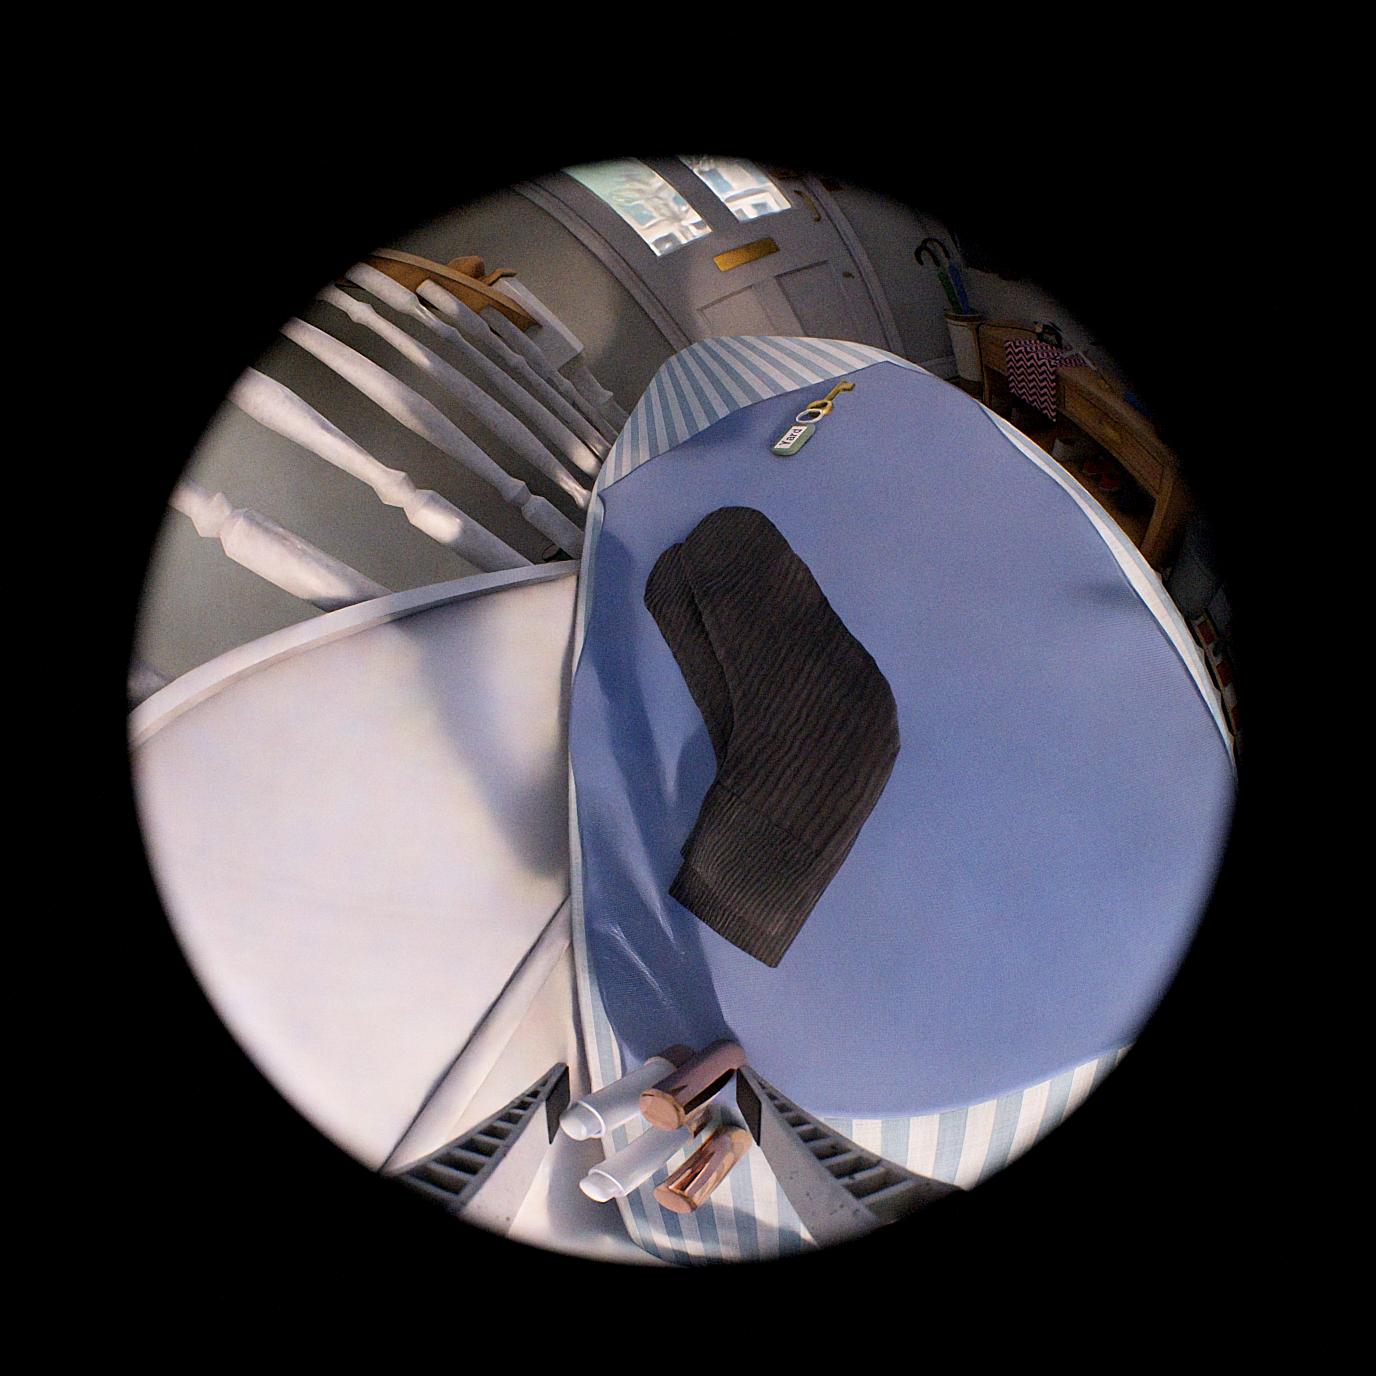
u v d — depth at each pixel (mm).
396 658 180
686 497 278
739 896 137
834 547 188
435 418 244
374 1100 69
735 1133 97
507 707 246
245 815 85
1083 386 379
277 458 559
